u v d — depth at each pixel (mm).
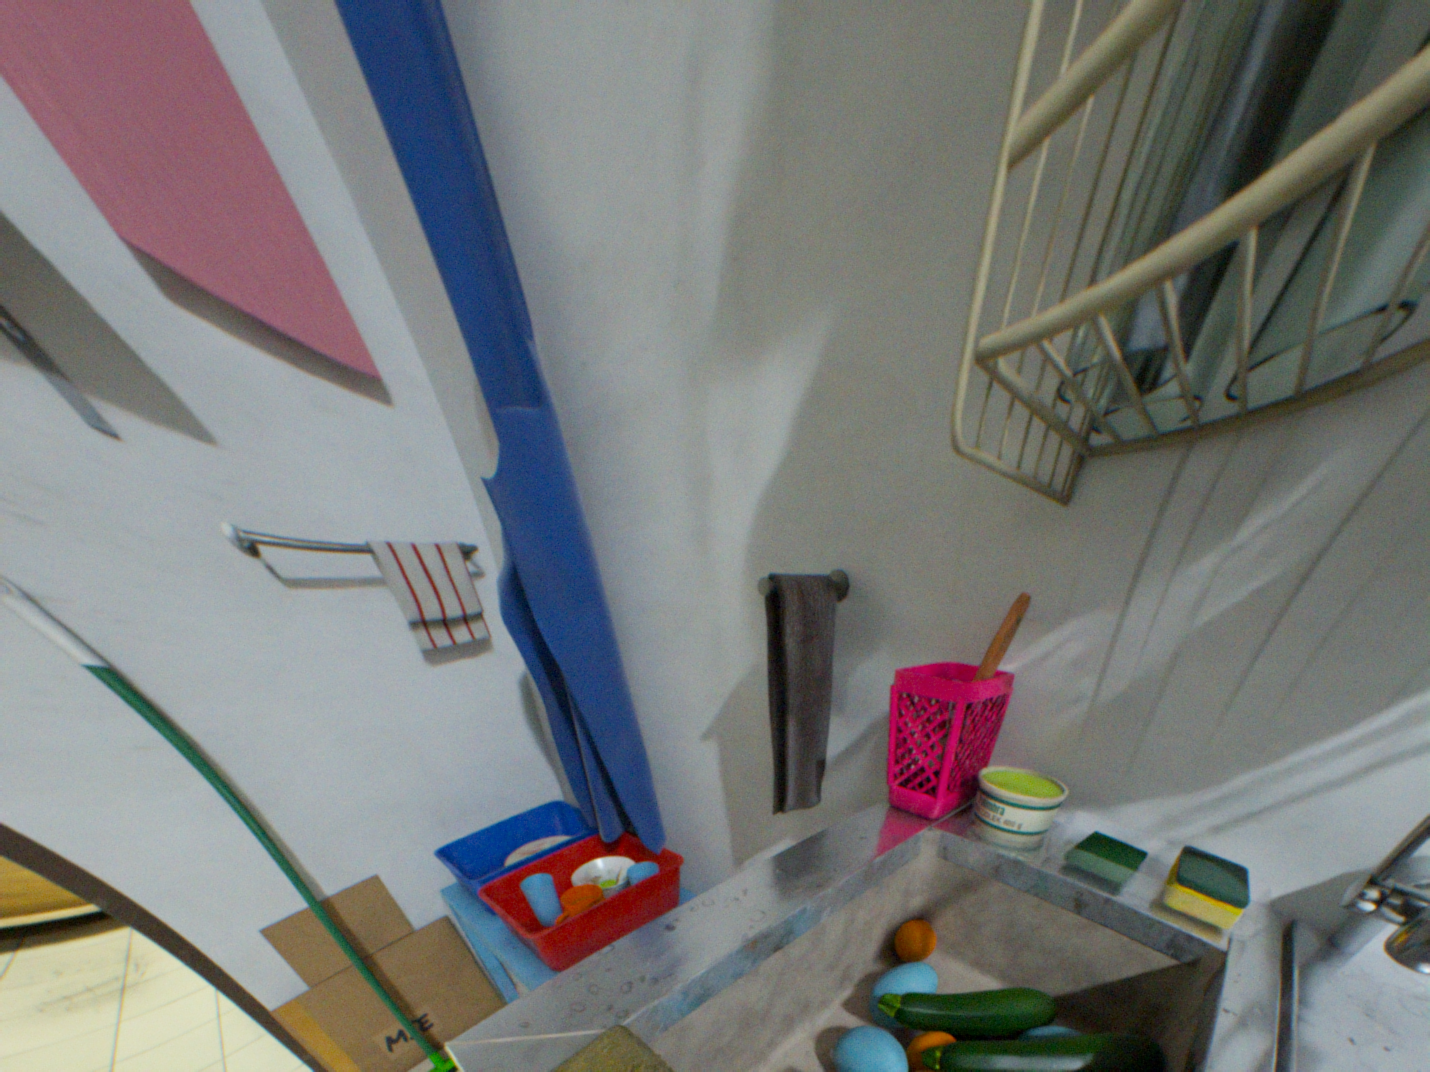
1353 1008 299
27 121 514
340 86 538
